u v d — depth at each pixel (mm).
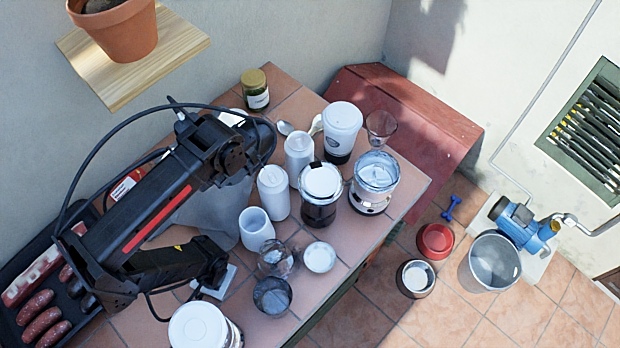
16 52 564
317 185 750
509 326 1549
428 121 1372
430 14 1432
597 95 1275
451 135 1336
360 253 866
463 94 1587
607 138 1190
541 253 1644
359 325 1584
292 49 1236
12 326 763
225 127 515
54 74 658
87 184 914
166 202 471
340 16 1317
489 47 1327
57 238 439
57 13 583
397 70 1802
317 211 796
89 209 894
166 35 600
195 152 490
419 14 1473
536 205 1655
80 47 598
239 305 810
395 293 1650
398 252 1744
